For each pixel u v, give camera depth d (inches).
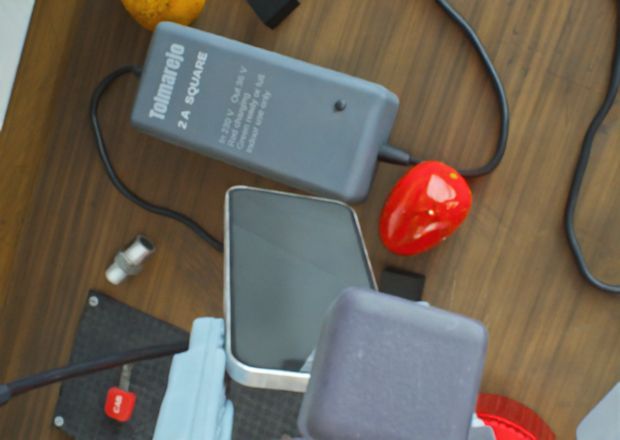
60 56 25.02
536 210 20.74
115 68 24.97
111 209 25.21
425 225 19.74
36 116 24.95
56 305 26.08
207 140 21.61
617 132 20.00
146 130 22.36
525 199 20.83
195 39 21.64
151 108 22.17
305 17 22.74
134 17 23.74
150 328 24.70
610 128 20.05
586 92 20.21
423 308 4.43
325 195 20.64
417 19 21.63
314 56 22.69
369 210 22.30
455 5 21.26
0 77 10.54
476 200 21.27
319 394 4.27
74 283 25.80
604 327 20.28
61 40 24.80
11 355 26.79
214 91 21.48
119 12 24.84
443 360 4.34
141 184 24.80
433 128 21.59
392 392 4.27
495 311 21.20
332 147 20.39
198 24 23.91
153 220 24.70
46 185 26.04
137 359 13.99
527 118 20.74
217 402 9.19
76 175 25.62
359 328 4.34
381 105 20.04
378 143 20.77
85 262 25.63
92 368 12.86
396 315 4.38
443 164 20.60
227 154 21.44
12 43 10.52
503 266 21.09
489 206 21.16
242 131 21.24
